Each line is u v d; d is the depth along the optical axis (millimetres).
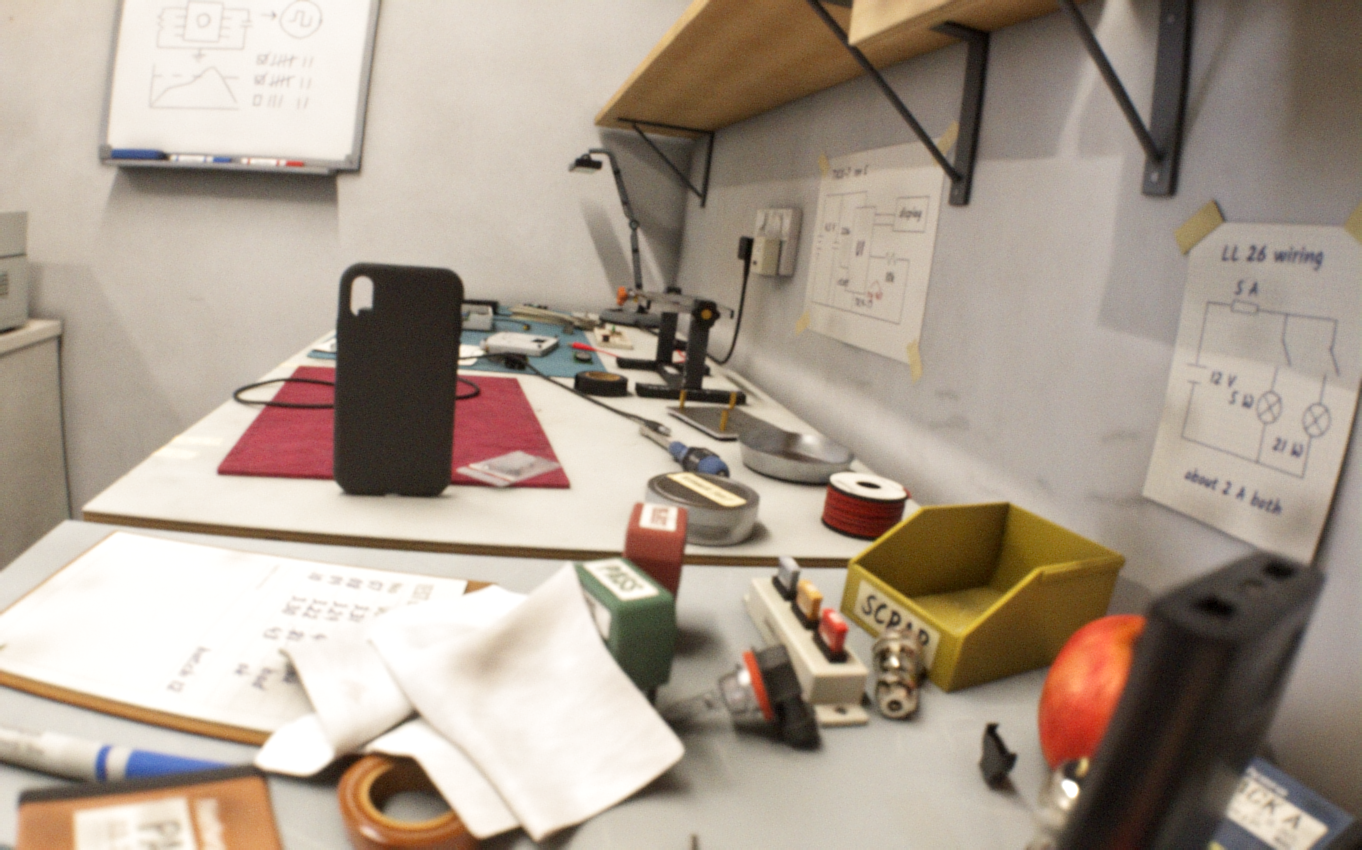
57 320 1462
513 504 525
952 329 641
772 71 883
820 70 840
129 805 150
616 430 752
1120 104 392
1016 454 545
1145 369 424
